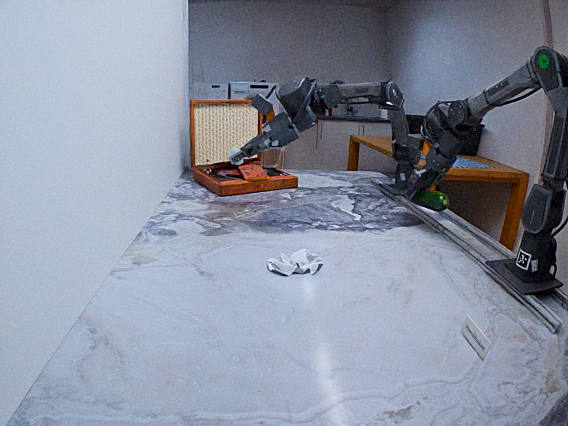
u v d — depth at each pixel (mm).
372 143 2778
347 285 573
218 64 4676
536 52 398
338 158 4269
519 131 1816
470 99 615
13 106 328
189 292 569
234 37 4545
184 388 360
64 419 300
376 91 871
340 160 4273
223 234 815
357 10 4221
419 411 290
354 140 3248
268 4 4358
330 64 4493
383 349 403
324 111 782
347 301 525
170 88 1167
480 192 2342
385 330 442
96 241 568
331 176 1396
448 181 2878
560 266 1398
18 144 342
